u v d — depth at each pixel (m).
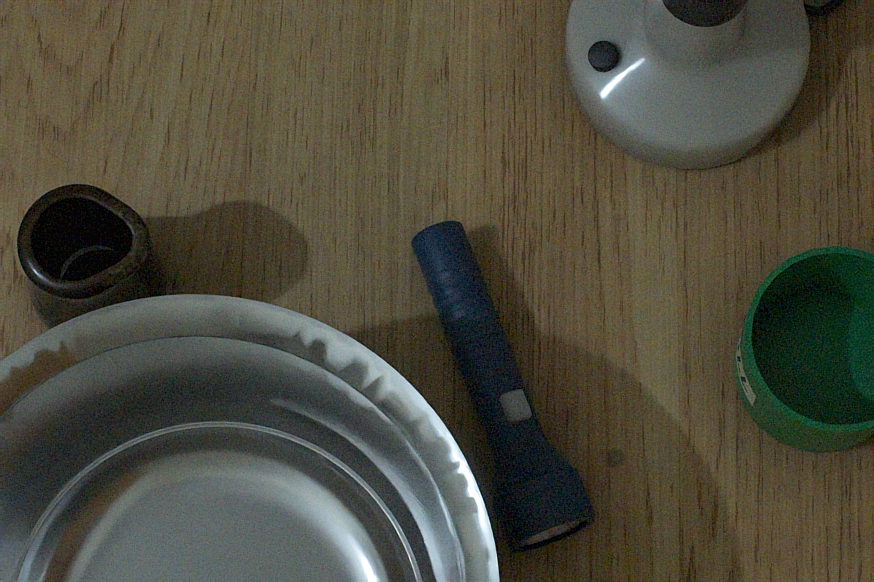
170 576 1.033
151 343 0.945
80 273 1.065
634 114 1.062
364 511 1.031
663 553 1.039
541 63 1.099
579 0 1.079
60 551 1.030
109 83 1.096
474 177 1.084
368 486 1.027
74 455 1.019
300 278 1.071
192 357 0.967
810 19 1.106
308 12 1.105
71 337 0.933
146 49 1.100
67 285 0.977
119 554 1.035
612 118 1.065
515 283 1.071
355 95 1.095
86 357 0.938
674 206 1.081
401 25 1.104
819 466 1.049
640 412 1.056
